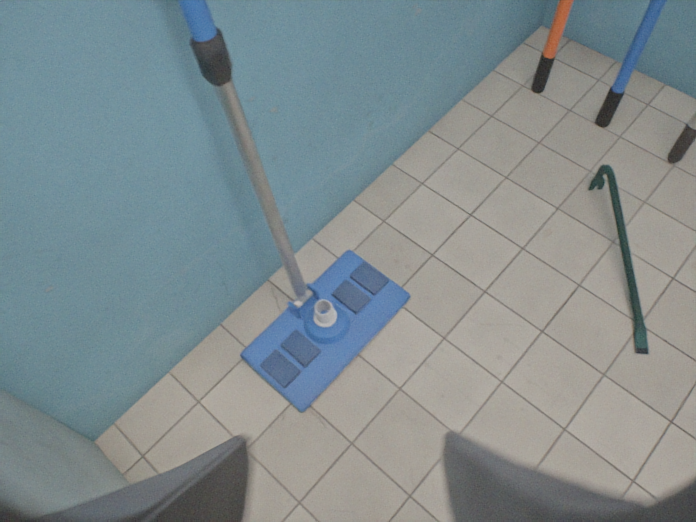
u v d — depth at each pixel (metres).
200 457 0.112
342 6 1.012
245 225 1.175
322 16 0.988
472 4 1.362
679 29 1.486
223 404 1.232
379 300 1.294
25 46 0.641
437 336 1.281
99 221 0.872
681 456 1.125
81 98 0.731
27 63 0.654
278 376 1.207
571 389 1.204
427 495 1.118
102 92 0.749
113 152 0.818
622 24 1.584
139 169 0.874
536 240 1.388
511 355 1.249
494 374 1.230
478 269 1.358
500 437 1.164
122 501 0.082
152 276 1.043
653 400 1.183
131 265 0.983
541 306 1.302
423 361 1.254
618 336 1.256
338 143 1.265
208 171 0.995
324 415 1.207
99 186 0.834
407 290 1.341
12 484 0.612
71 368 1.017
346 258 1.354
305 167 1.220
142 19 0.732
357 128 1.290
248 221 1.175
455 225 1.423
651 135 1.528
